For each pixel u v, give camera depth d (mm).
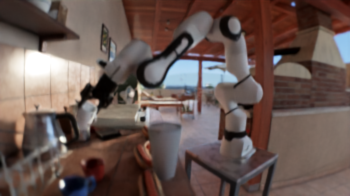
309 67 1680
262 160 684
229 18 563
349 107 1696
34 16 371
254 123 1485
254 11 1395
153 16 3093
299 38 2073
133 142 659
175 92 10573
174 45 518
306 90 1651
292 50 1967
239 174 582
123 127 844
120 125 843
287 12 2256
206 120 5044
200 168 2051
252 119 1523
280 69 1557
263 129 1401
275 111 1476
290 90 1603
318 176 1634
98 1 1305
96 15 1310
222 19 580
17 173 283
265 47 1329
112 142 641
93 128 779
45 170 332
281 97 1587
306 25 1948
